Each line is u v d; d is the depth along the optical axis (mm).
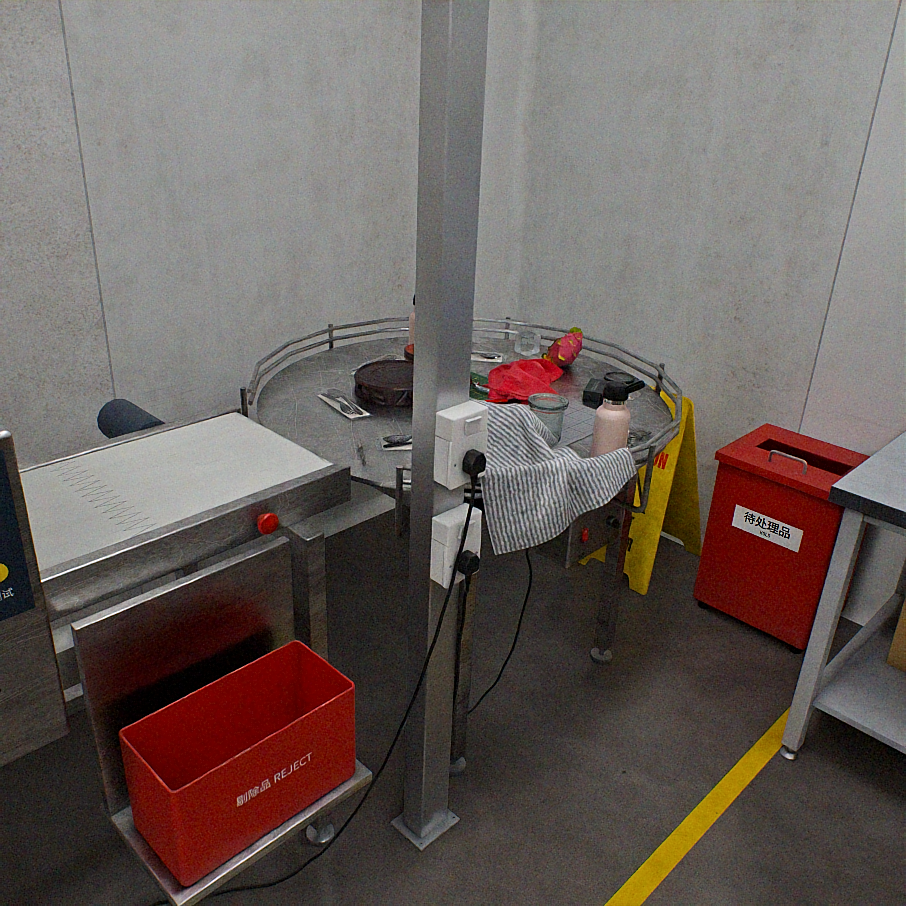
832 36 2246
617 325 2983
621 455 1681
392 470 1703
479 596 2666
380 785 1969
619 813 1922
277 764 1342
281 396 2037
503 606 2623
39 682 1110
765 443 2650
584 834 1866
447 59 1179
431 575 1538
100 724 1325
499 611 2599
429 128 1239
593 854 1821
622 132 2759
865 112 2241
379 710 2191
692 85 2551
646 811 1930
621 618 2590
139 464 1570
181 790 1211
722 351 2726
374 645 2428
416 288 1355
